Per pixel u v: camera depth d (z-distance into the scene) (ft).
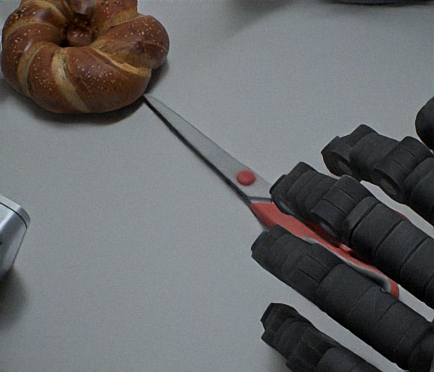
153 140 2.530
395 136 2.542
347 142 1.917
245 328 2.270
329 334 2.264
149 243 2.380
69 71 2.495
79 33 2.632
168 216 2.418
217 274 2.339
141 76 2.543
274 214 2.380
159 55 2.568
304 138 2.536
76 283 2.324
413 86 2.624
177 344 2.249
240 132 2.544
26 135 2.535
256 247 1.976
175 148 2.518
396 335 1.699
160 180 2.469
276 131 2.546
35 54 2.530
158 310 2.291
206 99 2.596
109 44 2.534
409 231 1.743
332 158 1.945
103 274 2.337
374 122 2.563
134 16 2.617
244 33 2.710
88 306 2.295
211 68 2.648
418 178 1.784
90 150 2.513
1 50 2.676
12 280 2.327
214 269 2.346
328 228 1.812
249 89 2.614
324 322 2.279
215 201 2.440
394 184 1.802
